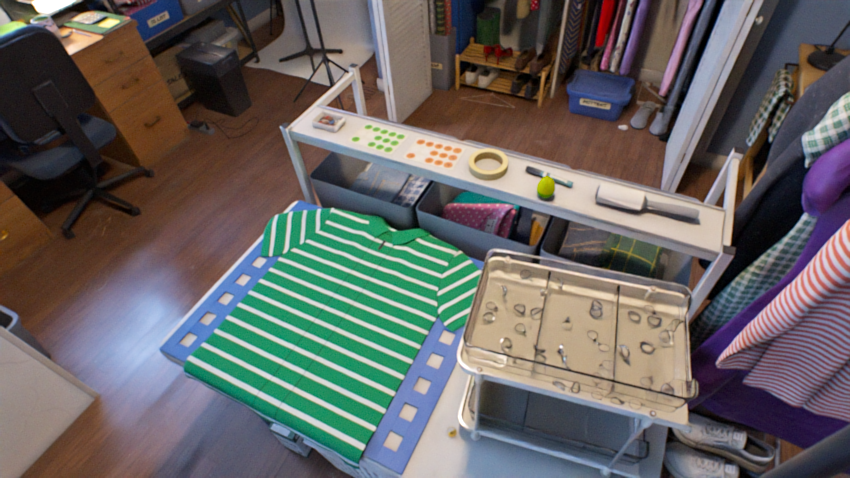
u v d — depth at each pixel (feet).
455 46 10.413
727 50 6.273
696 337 4.280
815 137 2.667
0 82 6.145
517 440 3.225
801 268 2.905
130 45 8.358
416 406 3.541
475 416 3.090
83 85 7.105
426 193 4.771
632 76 10.885
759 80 7.489
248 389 3.637
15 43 6.135
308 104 10.760
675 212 3.555
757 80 7.502
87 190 8.461
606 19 8.624
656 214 3.658
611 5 8.484
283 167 9.307
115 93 8.376
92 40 7.805
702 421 5.175
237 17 11.956
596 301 2.952
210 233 8.196
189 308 7.173
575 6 9.069
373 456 3.316
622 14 8.983
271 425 5.254
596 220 3.658
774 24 6.891
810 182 2.475
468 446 3.355
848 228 2.162
